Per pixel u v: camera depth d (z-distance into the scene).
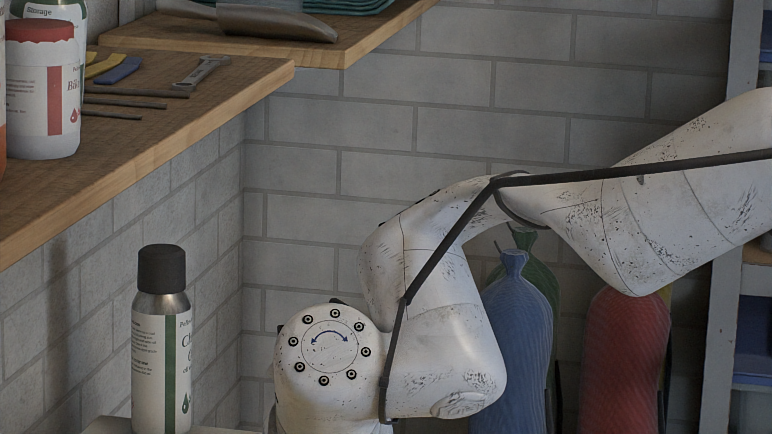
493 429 2.521
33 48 1.450
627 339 2.493
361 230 2.805
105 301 2.244
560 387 2.665
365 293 1.282
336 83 2.759
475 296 1.266
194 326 2.625
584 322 2.769
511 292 2.486
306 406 1.234
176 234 2.505
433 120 2.743
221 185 2.702
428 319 1.241
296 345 1.231
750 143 1.142
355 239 2.810
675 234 1.168
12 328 1.959
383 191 2.783
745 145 1.143
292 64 1.972
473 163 2.746
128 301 2.329
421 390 1.231
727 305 2.249
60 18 1.567
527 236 2.605
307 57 2.052
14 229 1.267
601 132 2.697
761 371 2.298
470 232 1.293
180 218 2.517
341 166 2.787
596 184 1.200
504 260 2.492
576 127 2.702
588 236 1.186
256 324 2.875
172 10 2.130
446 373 1.227
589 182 1.209
